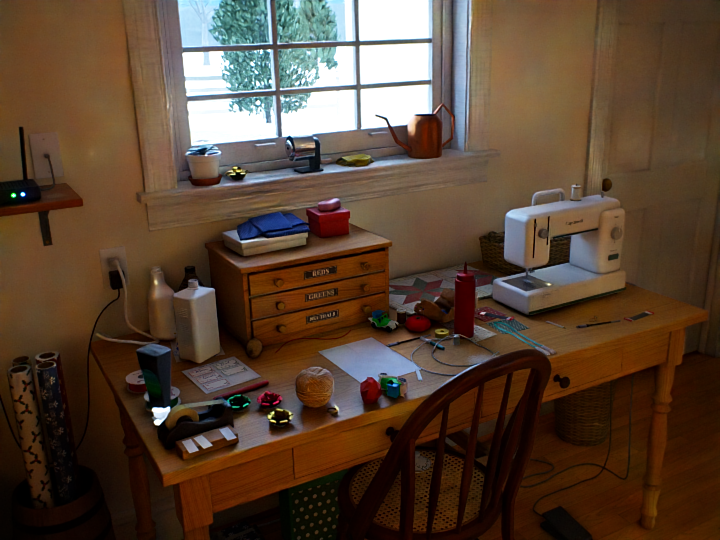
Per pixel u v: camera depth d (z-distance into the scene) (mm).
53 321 2028
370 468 1981
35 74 1847
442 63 2507
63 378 1908
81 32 1872
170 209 2091
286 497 2296
